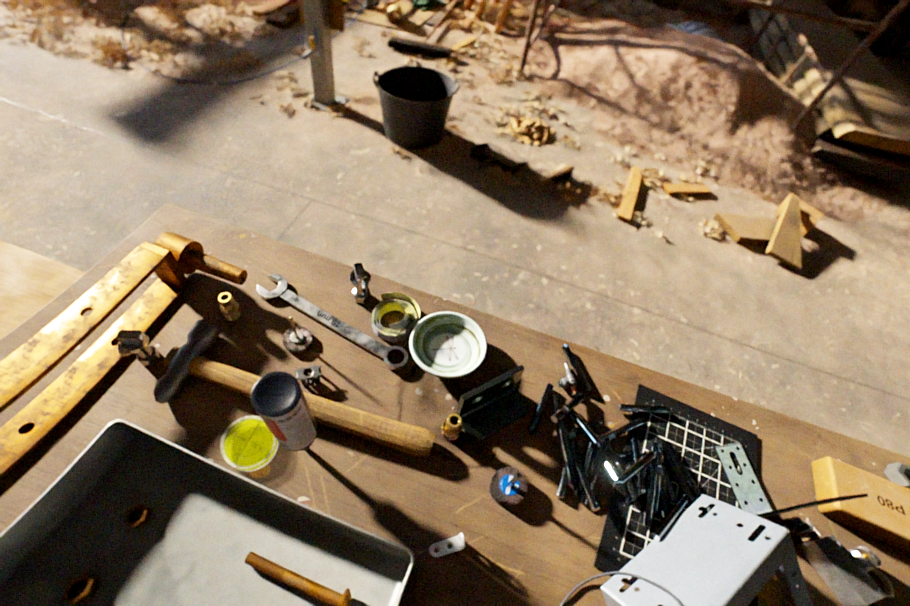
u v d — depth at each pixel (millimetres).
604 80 2849
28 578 359
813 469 508
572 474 462
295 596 373
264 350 528
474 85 2778
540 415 511
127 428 424
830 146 2631
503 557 419
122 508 396
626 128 2657
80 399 453
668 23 4211
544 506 455
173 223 636
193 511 404
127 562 371
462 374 517
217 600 363
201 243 619
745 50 4061
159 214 644
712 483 485
